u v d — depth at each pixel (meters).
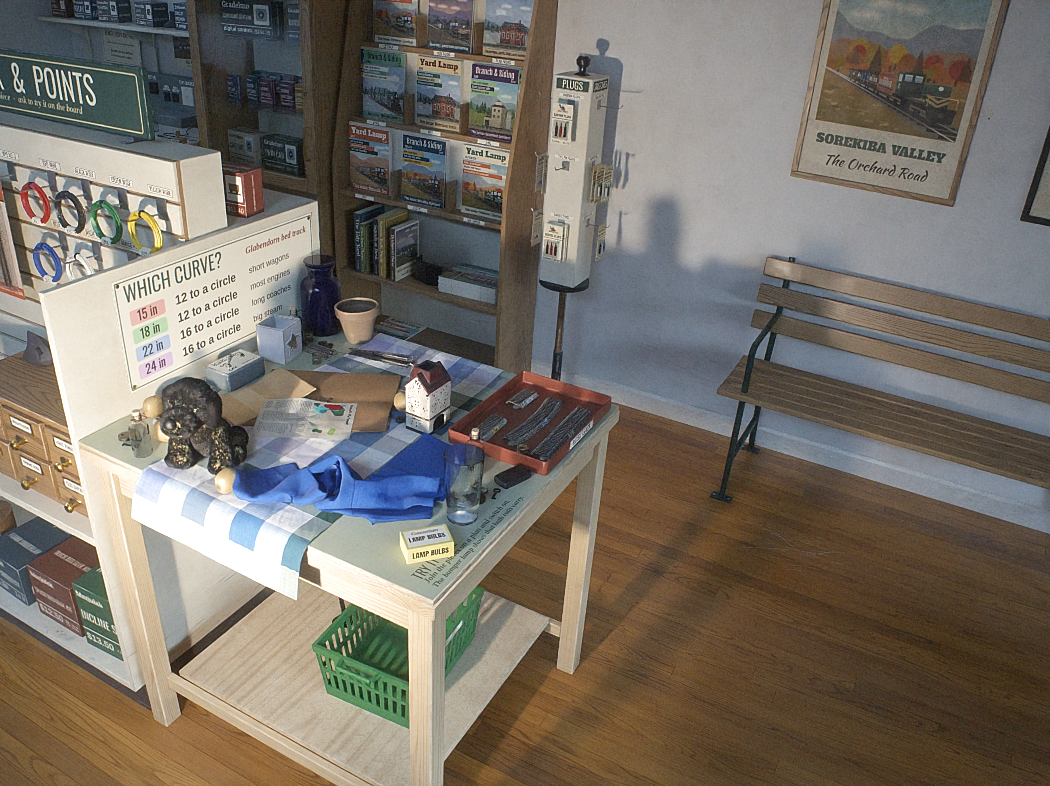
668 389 3.679
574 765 2.129
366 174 3.657
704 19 3.000
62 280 2.168
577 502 2.130
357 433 1.847
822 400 3.012
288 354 2.110
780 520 3.108
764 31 2.921
